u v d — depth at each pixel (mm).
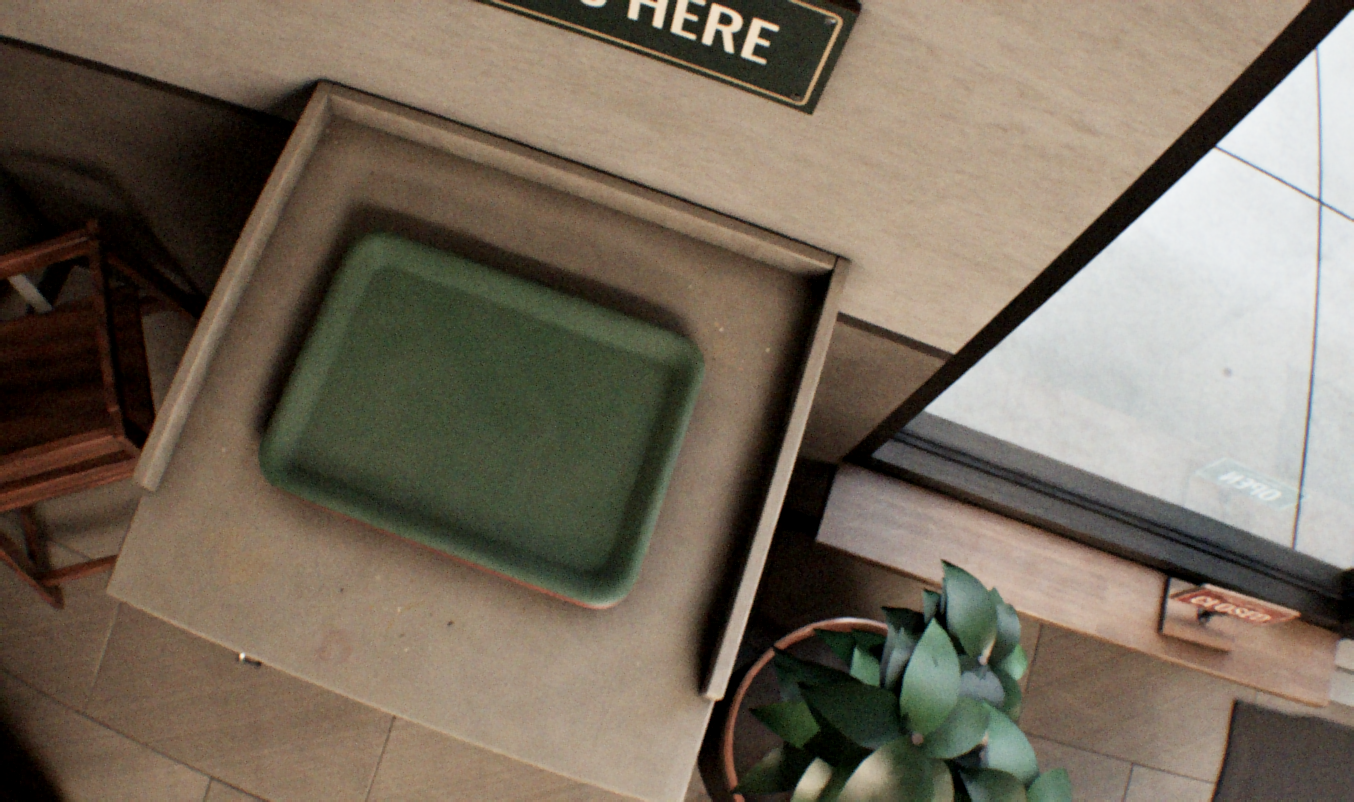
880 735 1181
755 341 1274
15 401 1718
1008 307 1291
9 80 1496
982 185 1057
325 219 1246
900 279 1278
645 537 1155
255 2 1135
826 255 1268
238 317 1197
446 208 1270
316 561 1133
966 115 968
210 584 1109
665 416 1208
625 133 1176
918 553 1903
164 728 2049
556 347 1221
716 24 940
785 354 1274
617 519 1175
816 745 1281
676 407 1204
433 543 1122
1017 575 1916
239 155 1517
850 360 1523
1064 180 1004
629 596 1170
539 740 1112
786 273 1305
